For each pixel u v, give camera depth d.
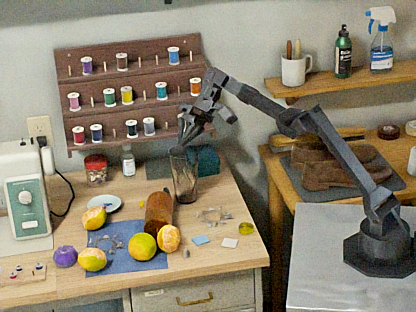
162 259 2.285
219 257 2.281
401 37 2.743
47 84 2.584
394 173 2.593
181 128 2.323
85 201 2.568
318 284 2.095
